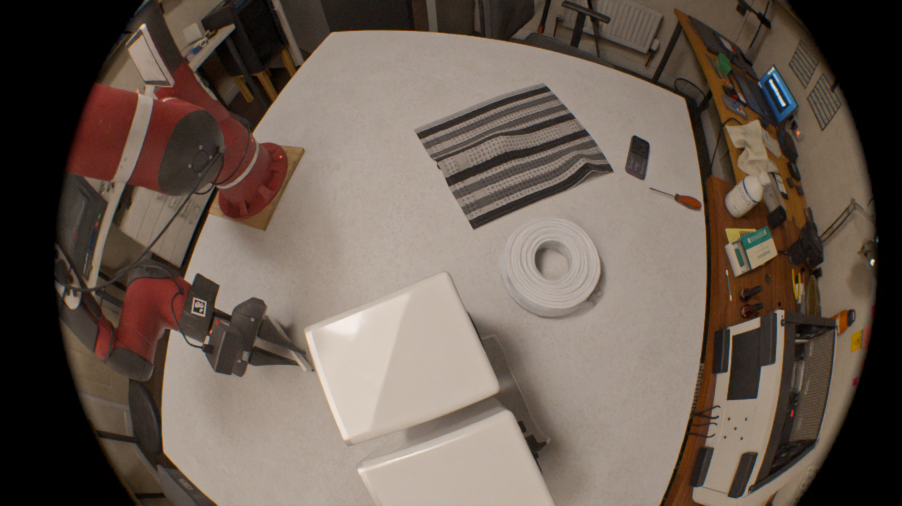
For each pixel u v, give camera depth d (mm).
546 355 547
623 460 475
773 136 796
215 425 486
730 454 384
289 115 742
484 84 754
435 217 633
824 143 499
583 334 557
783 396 331
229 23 1074
